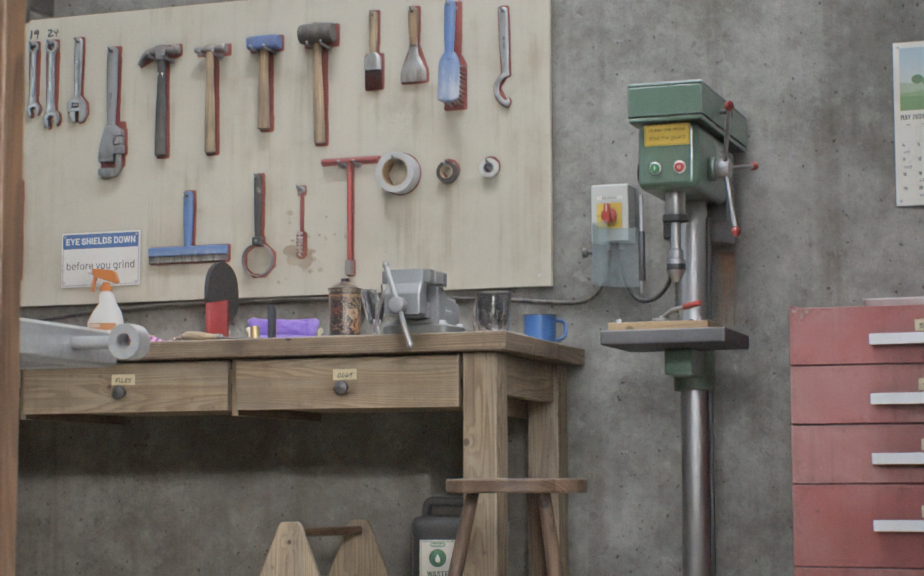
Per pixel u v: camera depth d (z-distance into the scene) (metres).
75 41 5.844
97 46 5.833
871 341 4.489
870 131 5.057
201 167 5.679
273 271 5.571
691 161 4.698
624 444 5.201
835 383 4.542
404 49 5.497
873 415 4.506
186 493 5.622
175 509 5.629
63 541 5.743
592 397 5.243
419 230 5.432
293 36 5.617
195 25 5.728
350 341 4.773
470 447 4.687
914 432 4.471
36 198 5.856
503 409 4.722
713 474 4.863
